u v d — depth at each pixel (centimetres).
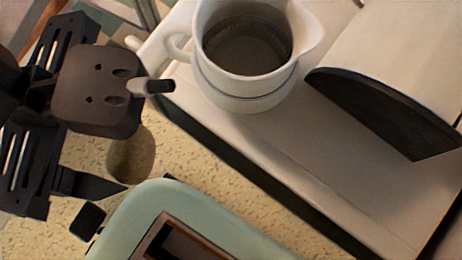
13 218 69.7
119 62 30.9
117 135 31.1
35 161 35.9
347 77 61.5
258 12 65.8
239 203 70.1
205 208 50.9
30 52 164.7
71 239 69.4
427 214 71.0
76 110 30.3
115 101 30.4
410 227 70.7
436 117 55.6
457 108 56.0
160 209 50.8
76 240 69.4
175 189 51.3
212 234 50.5
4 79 31.9
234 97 60.9
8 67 31.6
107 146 71.1
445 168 71.8
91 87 30.6
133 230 50.6
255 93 59.6
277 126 72.6
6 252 69.1
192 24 54.0
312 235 69.6
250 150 72.1
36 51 40.4
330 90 69.3
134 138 44.1
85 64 31.1
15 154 37.4
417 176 71.7
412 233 70.6
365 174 71.7
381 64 60.1
